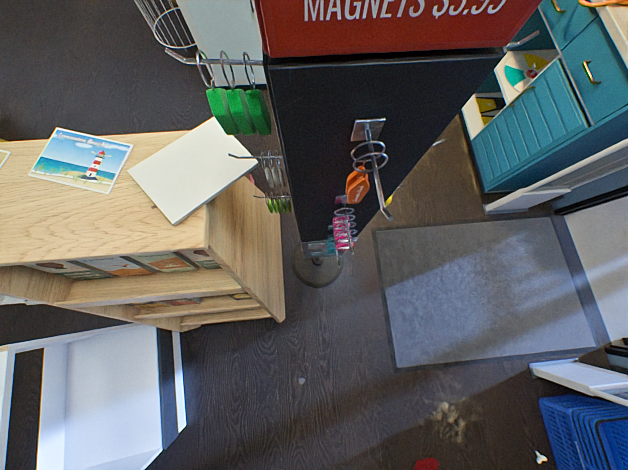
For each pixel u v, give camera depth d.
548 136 1.134
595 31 0.928
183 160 0.398
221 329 1.399
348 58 0.135
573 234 1.598
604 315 1.466
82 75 1.851
